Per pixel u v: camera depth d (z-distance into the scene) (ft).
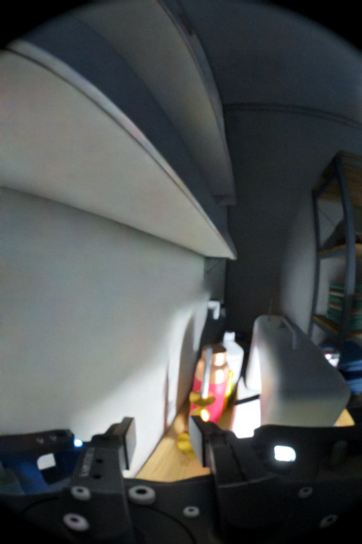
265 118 3.206
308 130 2.812
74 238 0.414
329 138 2.606
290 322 0.953
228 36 1.046
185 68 0.361
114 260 0.578
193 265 1.462
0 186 0.195
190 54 0.283
